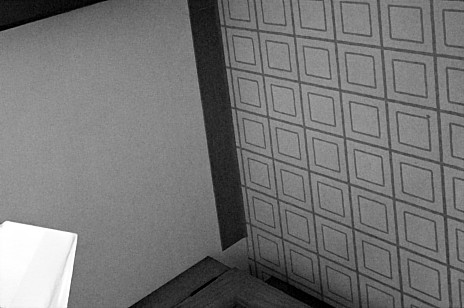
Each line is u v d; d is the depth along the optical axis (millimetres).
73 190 1024
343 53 990
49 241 61
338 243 1090
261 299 1041
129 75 1077
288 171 1141
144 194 1113
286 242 1188
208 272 1164
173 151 1147
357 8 952
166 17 1118
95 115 1040
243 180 1240
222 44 1194
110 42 1049
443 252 937
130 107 1082
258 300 1040
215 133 1203
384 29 925
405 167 952
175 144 1149
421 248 964
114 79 1059
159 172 1130
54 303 54
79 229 1036
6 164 950
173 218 1157
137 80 1088
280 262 1214
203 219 1203
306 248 1152
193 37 1155
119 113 1069
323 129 1056
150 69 1103
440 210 924
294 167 1127
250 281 1088
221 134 1213
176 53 1137
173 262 1164
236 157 1237
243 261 1278
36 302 50
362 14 947
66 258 59
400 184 966
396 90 933
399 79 925
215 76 1194
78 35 1011
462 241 909
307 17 1027
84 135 1030
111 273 1080
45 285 53
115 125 1066
